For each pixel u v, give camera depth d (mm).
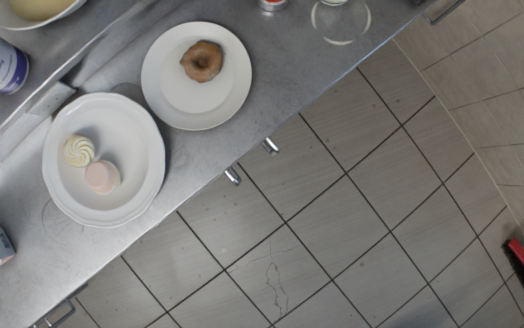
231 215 1681
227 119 772
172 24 797
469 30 1184
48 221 783
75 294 1348
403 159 1690
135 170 775
